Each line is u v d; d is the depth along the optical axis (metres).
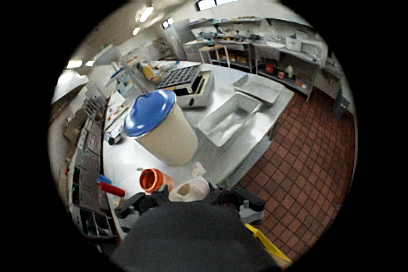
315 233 0.475
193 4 1.866
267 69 1.961
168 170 0.552
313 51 0.956
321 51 0.788
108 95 5.466
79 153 1.389
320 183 0.811
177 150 0.464
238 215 0.072
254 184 1.167
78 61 1.356
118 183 0.584
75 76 1.542
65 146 1.438
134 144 0.740
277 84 0.626
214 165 0.505
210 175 0.484
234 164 0.482
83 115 2.179
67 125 1.498
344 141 0.837
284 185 1.028
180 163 0.538
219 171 0.483
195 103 0.715
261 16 1.229
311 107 1.440
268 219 0.877
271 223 0.835
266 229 0.814
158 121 0.332
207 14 2.067
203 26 2.647
